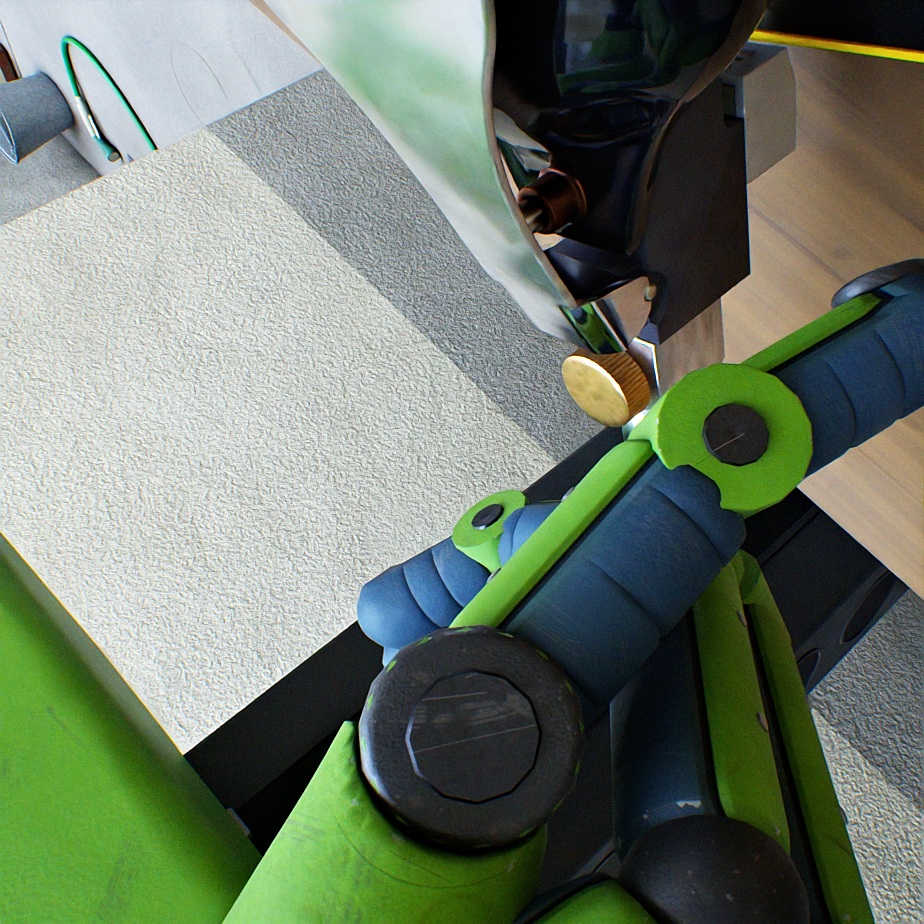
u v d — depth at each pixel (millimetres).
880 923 971
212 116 2453
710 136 134
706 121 132
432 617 158
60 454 1096
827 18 141
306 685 666
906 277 110
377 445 1149
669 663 106
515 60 103
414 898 82
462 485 1138
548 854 566
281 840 91
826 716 1062
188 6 2179
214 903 293
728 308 216
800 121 172
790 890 84
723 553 101
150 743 343
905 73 152
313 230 1283
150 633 1016
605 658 94
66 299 1190
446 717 89
